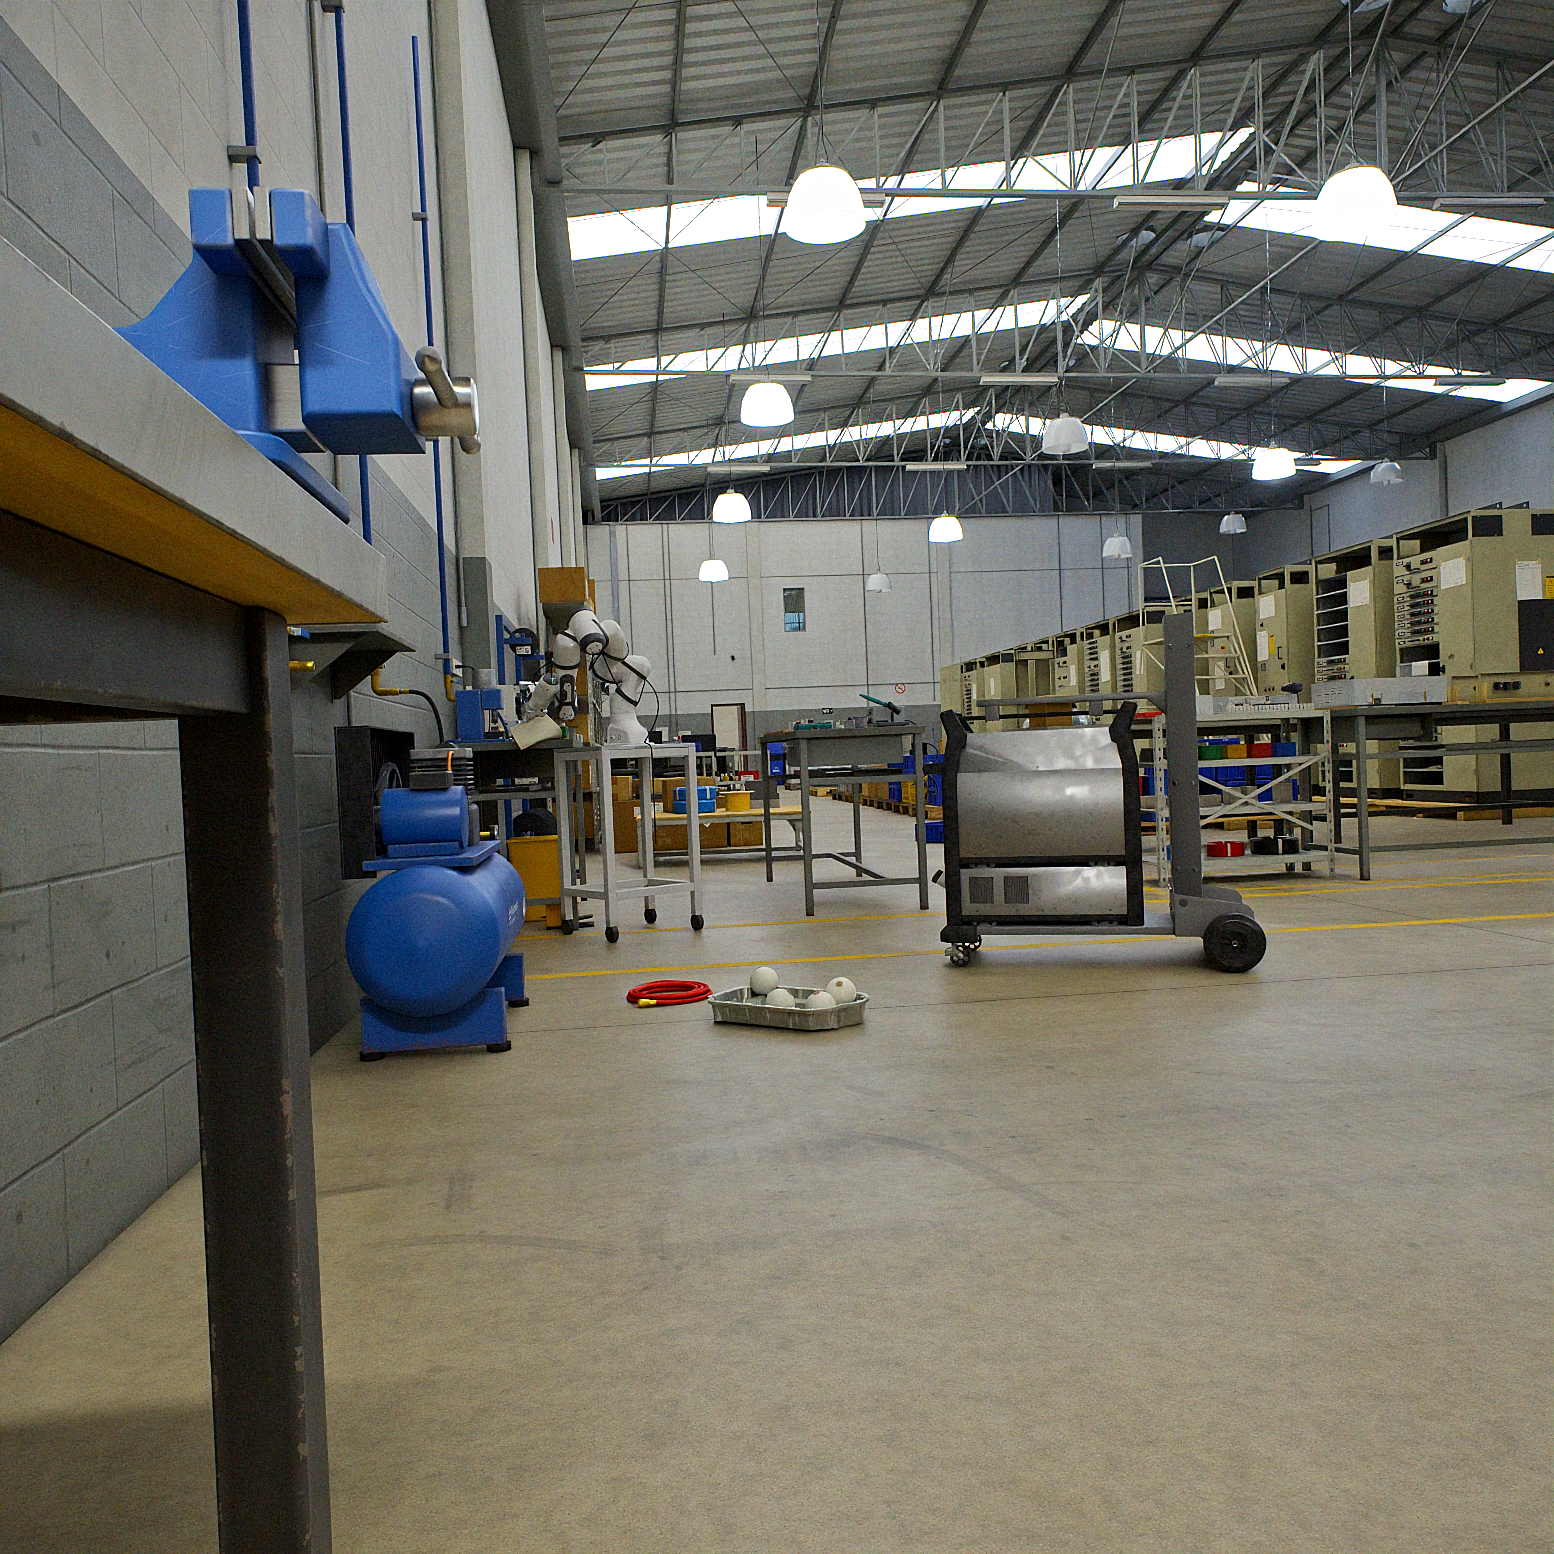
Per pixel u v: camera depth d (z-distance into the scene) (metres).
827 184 8.725
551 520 16.344
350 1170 2.343
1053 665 19.617
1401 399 25.498
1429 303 20.694
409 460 5.306
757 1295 1.724
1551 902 5.179
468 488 6.706
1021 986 3.843
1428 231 18.304
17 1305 1.728
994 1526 1.195
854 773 7.376
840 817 14.327
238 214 0.566
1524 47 13.935
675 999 3.799
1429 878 6.167
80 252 2.091
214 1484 1.325
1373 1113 2.428
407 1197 2.181
